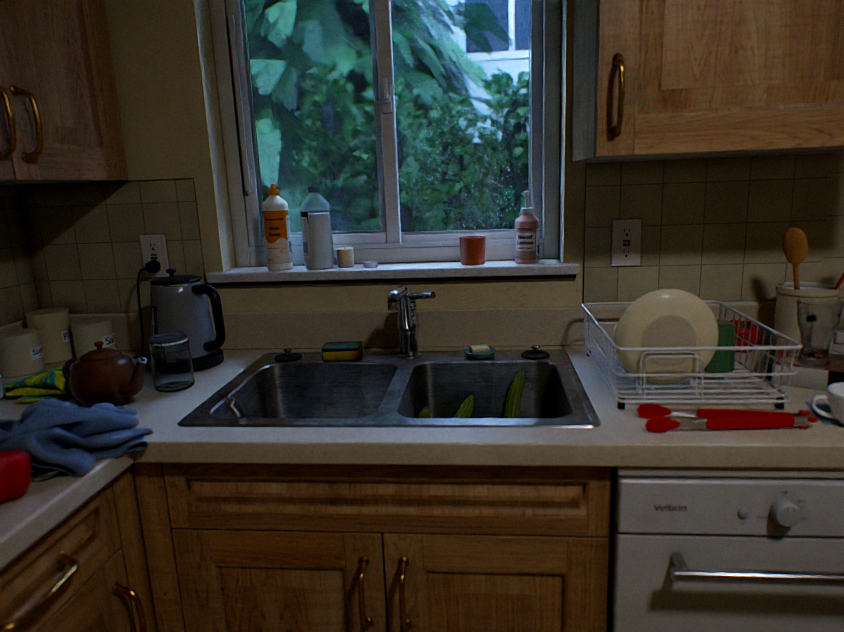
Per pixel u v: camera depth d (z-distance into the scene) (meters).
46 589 0.912
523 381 1.447
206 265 1.657
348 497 1.097
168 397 1.309
